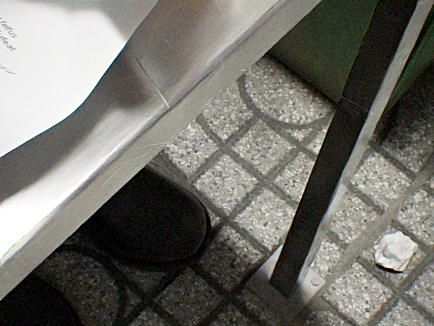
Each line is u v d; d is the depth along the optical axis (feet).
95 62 1.169
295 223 3.464
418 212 4.170
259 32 1.315
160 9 1.299
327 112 4.342
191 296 3.922
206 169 4.170
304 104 4.350
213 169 4.173
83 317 3.846
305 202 3.317
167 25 1.290
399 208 4.170
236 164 4.193
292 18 1.387
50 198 1.170
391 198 4.187
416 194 4.206
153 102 1.238
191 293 3.927
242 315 3.906
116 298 3.891
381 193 4.193
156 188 3.912
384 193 4.195
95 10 1.241
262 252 4.029
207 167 4.174
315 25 4.045
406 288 4.016
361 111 2.761
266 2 1.319
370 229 4.116
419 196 4.203
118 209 3.844
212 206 4.098
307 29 4.103
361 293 3.990
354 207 4.154
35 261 1.211
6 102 1.125
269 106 4.330
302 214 3.387
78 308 3.860
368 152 4.274
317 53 4.177
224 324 3.884
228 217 4.083
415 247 4.053
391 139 4.312
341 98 2.786
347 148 2.931
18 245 1.144
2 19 1.229
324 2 3.897
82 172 1.188
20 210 1.160
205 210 3.997
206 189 4.130
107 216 3.844
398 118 4.361
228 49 1.283
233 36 1.291
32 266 1.214
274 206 4.123
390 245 3.975
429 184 4.232
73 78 1.172
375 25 2.481
